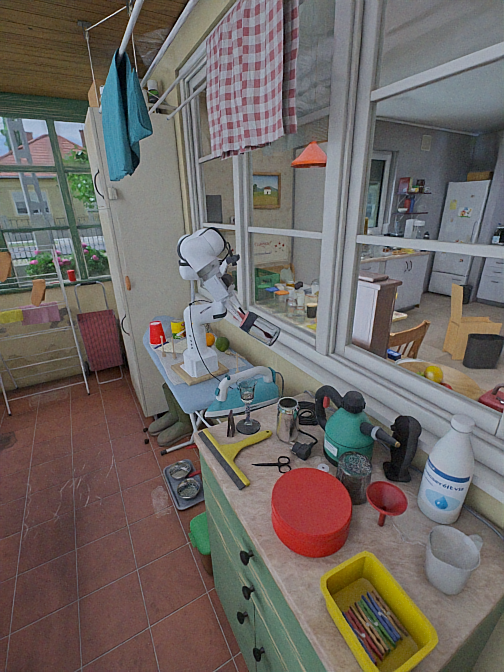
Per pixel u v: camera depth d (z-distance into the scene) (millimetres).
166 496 1791
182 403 1146
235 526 796
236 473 798
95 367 2917
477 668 773
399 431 726
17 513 1703
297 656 603
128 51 1745
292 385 1276
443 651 472
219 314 1261
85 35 1469
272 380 1161
